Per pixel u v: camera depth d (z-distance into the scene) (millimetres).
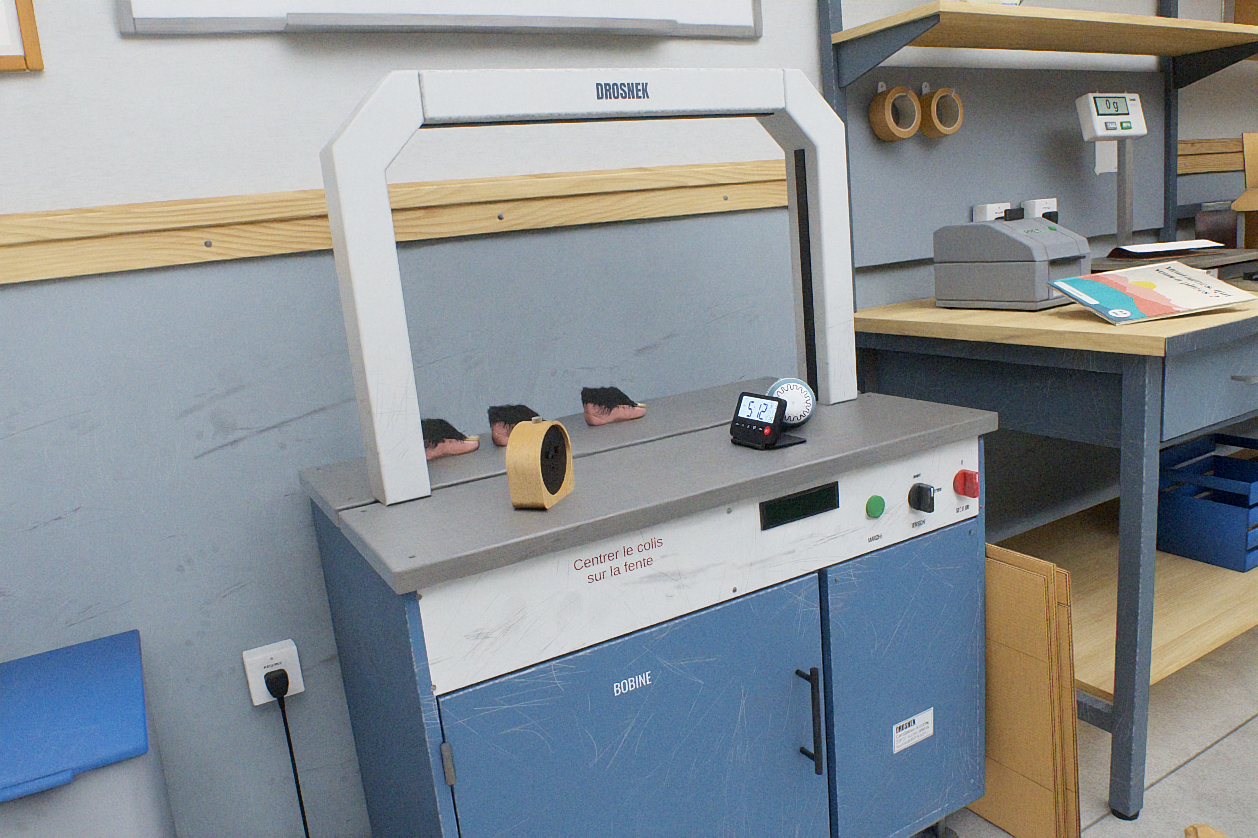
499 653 1088
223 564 1524
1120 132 2194
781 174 1949
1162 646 1812
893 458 1338
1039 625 1442
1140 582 1528
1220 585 2052
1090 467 2672
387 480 1232
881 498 1355
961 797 1566
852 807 1431
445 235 1620
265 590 1564
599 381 1827
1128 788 1615
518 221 1684
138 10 1339
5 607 1371
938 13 1693
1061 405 1653
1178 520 2222
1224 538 2127
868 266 2134
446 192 1601
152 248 1395
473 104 1217
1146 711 1598
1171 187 2603
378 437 1219
